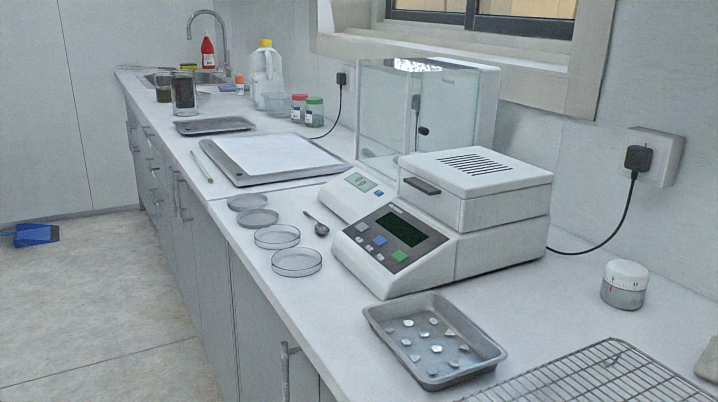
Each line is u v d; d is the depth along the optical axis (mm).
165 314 2336
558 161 1075
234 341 1356
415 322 757
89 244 2964
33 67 2938
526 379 626
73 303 2401
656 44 860
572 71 1002
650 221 917
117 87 3173
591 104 977
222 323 1467
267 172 1317
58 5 2901
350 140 1717
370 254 858
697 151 829
